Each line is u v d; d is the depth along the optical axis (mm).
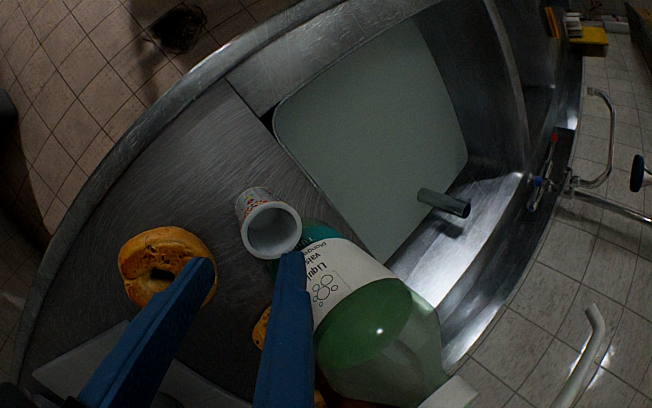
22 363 111
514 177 498
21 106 495
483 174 577
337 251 168
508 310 407
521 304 392
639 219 182
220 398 255
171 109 156
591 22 618
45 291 133
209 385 241
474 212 524
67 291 151
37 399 112
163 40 753
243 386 282
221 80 172
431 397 76
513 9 472
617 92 367
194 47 822
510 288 428
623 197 275
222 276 221
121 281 178
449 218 565
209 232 205
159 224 183
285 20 168
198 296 102
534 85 627
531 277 412
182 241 170
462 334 437
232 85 177
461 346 418
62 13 452
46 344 140
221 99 177
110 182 150
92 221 154
